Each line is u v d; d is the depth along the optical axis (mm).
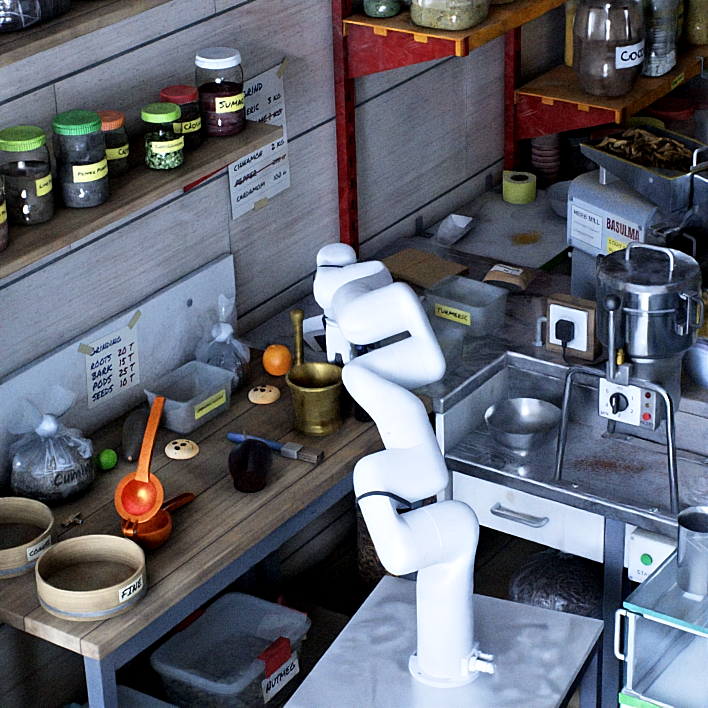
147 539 3355
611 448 3918
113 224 3720
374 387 3278
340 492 3700
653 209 3908
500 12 4169
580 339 3977
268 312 4220
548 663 3374
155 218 3822
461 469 3905
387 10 4145
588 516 3805
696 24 5104
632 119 5061
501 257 4533
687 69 4971
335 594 4494
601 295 3617
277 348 3956
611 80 4744
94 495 3566
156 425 3354
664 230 3881
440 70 4589
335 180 4323
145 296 3851
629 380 3603
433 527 3200
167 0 3308
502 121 4892
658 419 3667
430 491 3251
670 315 3566
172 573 3324
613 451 3907
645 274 3582
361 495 3215
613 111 4729
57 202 3438
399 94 4463
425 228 4695
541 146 4978
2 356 3543
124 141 3524
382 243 4546
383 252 4526
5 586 3302
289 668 3960
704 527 2922
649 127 4073
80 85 3554
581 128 5078
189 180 3552
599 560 3831
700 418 3847
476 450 3926
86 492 3576
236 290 4104
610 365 3578
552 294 4294
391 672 3363
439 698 3292
